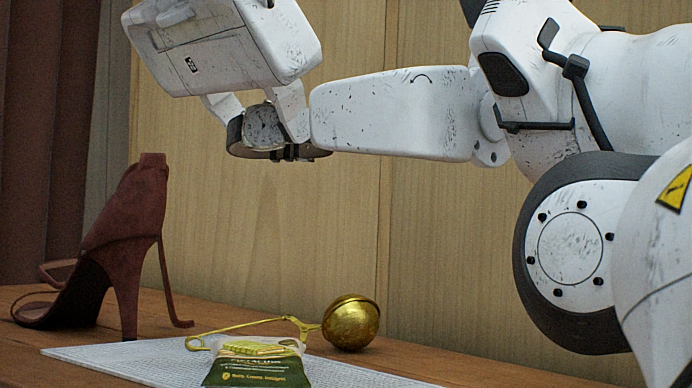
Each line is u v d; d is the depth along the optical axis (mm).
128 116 2563
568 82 849
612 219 731
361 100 869
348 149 875
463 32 1375
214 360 1124
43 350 1271
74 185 1893
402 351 1349
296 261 1558
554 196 753
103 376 1183
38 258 1839
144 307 1562
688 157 459
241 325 1317
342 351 1338
